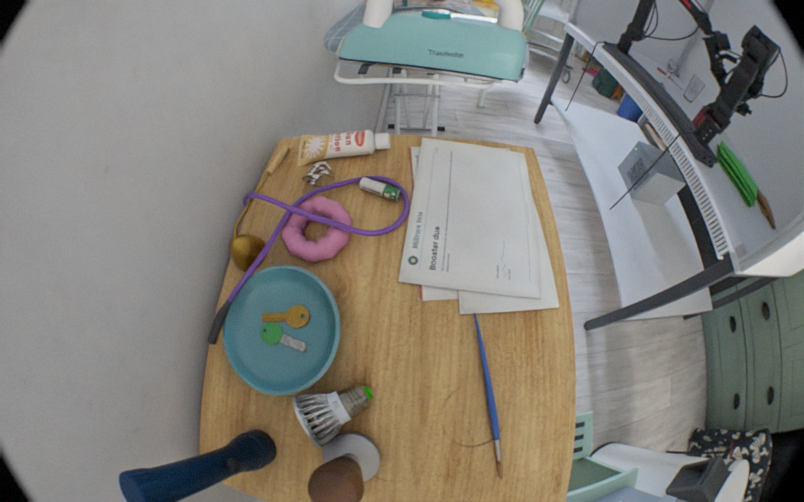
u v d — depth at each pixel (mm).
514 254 260
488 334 229
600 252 1099
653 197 912
